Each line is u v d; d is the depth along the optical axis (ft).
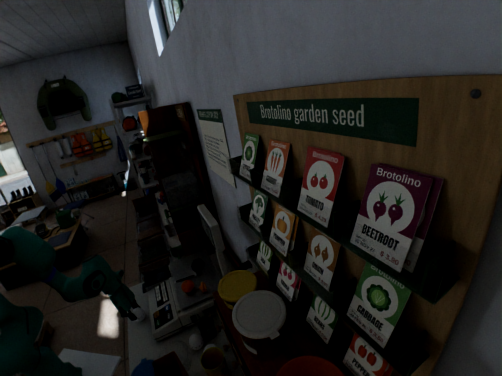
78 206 13.122
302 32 1.148
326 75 1.109
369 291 1.092
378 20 0.782
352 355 1.326
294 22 1.171
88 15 10.362
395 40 0.756
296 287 1.877
